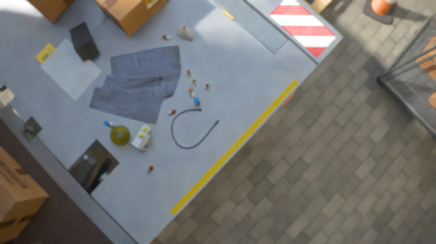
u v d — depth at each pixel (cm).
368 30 259.2
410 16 260.7
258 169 247.5
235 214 243.9
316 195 245.1
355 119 251.2
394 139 249.3
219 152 163.2
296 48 168.8
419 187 245.0
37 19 171.6
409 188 245.0
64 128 164.8
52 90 167.0
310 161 247.9
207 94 166.3
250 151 249.0
